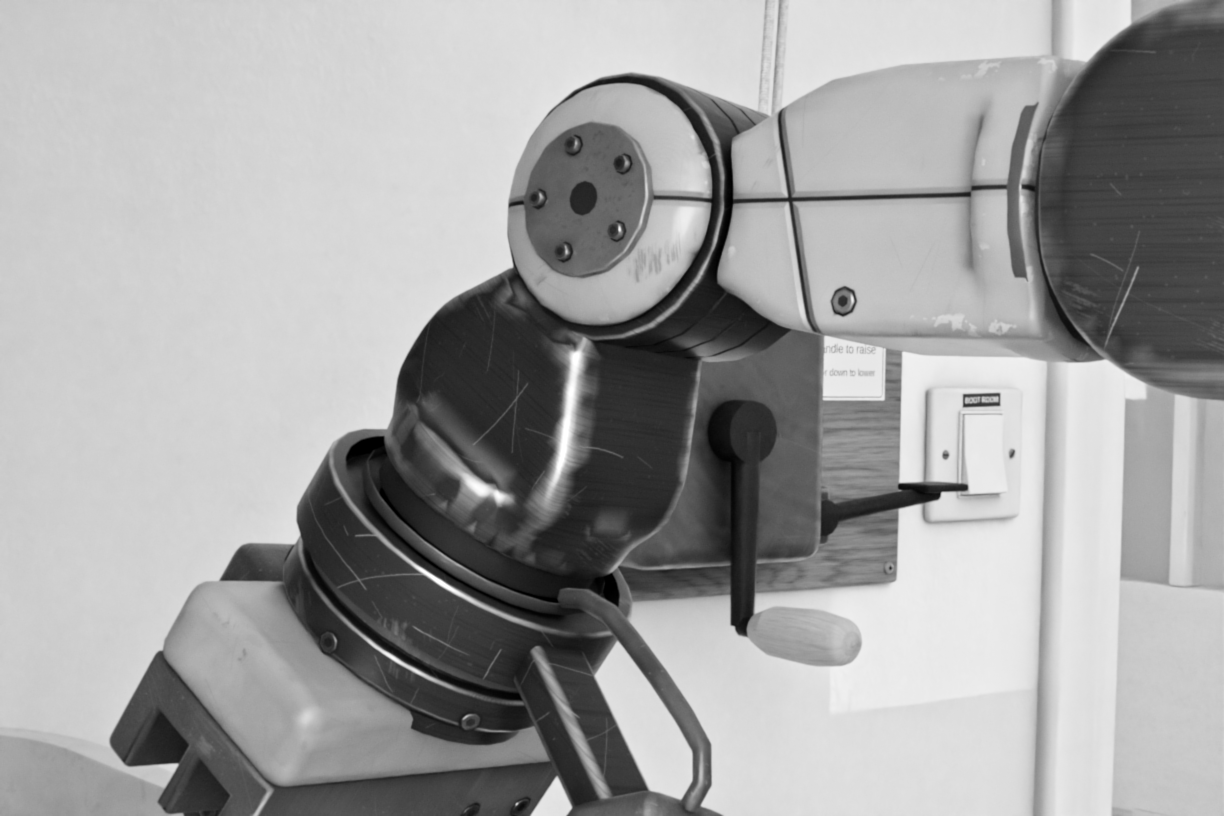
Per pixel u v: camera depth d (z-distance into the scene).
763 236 0.311
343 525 0.338
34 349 0.995
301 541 0.356
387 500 0.378
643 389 0.340
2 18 0.979
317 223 1.087
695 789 0.314
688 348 0.337
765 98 1.188
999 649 1.413
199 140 1.045
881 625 1.344
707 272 0.317
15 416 0.990
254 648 0.334
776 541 1.186
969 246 0.290
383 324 1.113
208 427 1.053
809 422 1.199
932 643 1.373
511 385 0.335
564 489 0.330
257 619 0.340
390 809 0.358
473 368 0.340
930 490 1.274
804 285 0.306
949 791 1.388
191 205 1.043
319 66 1.085
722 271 0.315
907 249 0.296
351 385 1.103
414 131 1.122
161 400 1.036
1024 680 1.430
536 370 0.333
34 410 0.996
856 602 1.330
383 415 1.115
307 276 1.085
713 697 1.260
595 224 0.321
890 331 0.298
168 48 1.033
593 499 0.336
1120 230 0.268
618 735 0.333
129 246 1.023
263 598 0.348
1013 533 1.418
